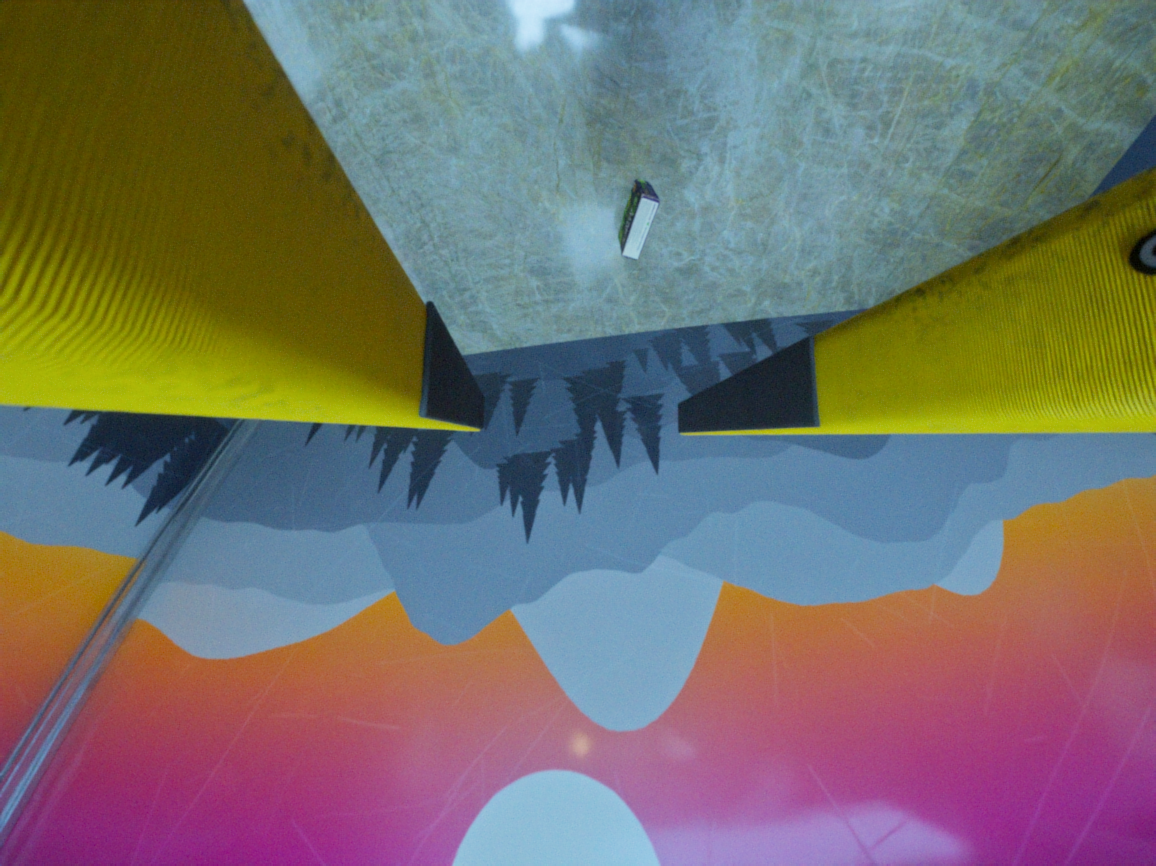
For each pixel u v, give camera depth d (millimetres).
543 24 347
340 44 344
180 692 364
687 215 518
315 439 604
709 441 510
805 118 423
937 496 417
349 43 344
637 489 475
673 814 273
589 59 372
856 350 62
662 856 257
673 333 676
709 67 382
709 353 629
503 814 283
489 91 389
